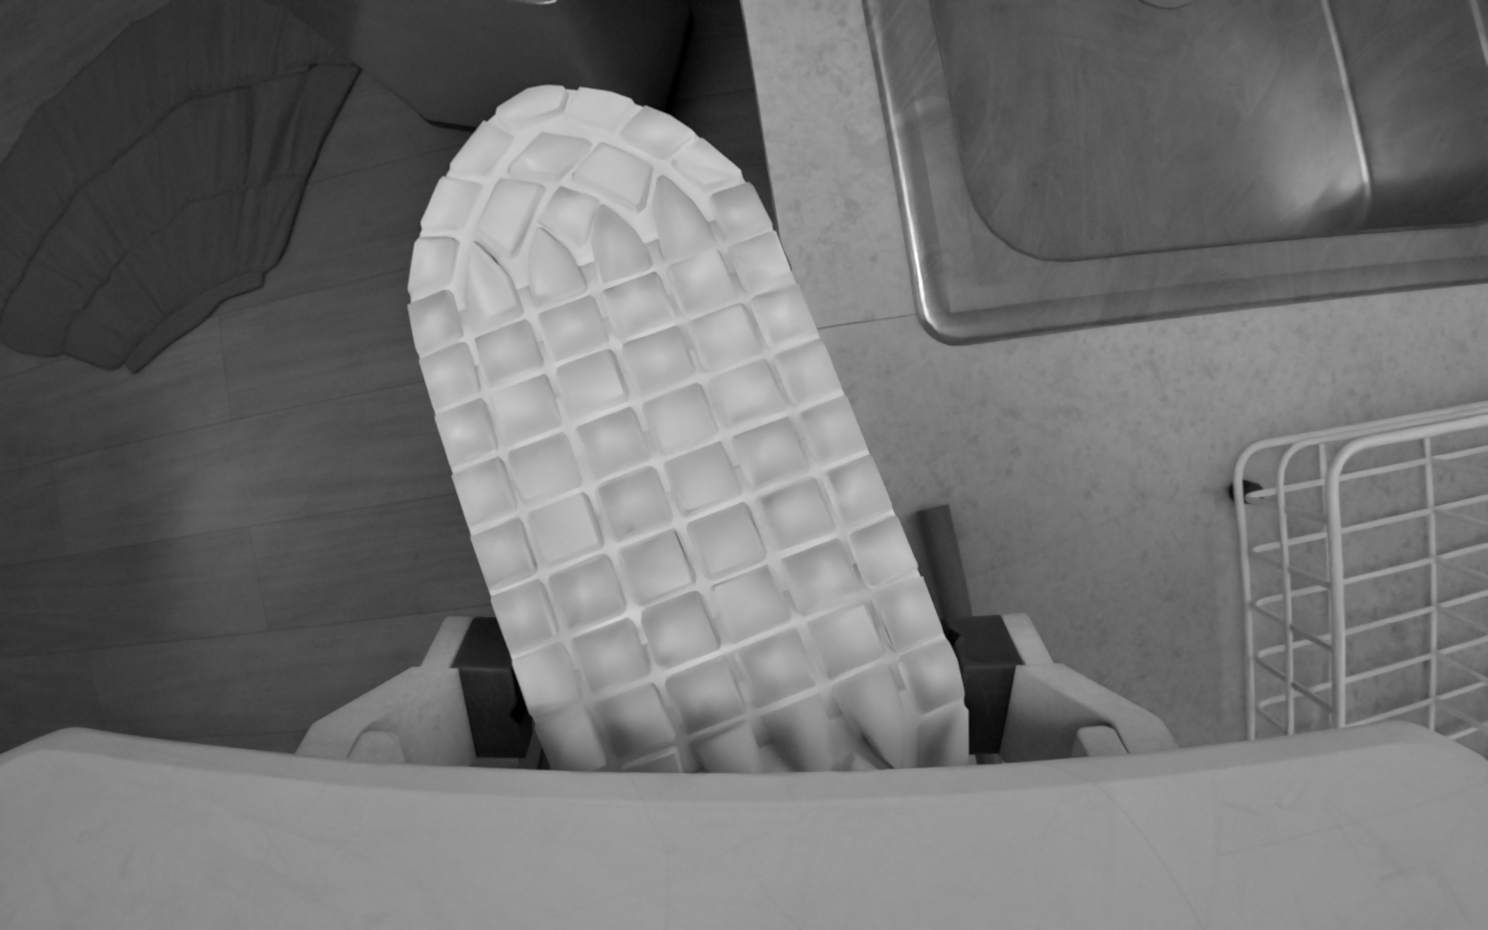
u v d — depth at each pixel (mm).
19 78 1299
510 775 95
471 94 1086
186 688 1372
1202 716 476
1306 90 594
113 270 1314
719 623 130
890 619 129
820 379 137
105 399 1339
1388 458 464
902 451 468
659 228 141
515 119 146
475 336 138
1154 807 89
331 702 1368
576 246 142
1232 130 598
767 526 133
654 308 138
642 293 139
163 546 1355
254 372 1332
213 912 72
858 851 86
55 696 1380
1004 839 86
